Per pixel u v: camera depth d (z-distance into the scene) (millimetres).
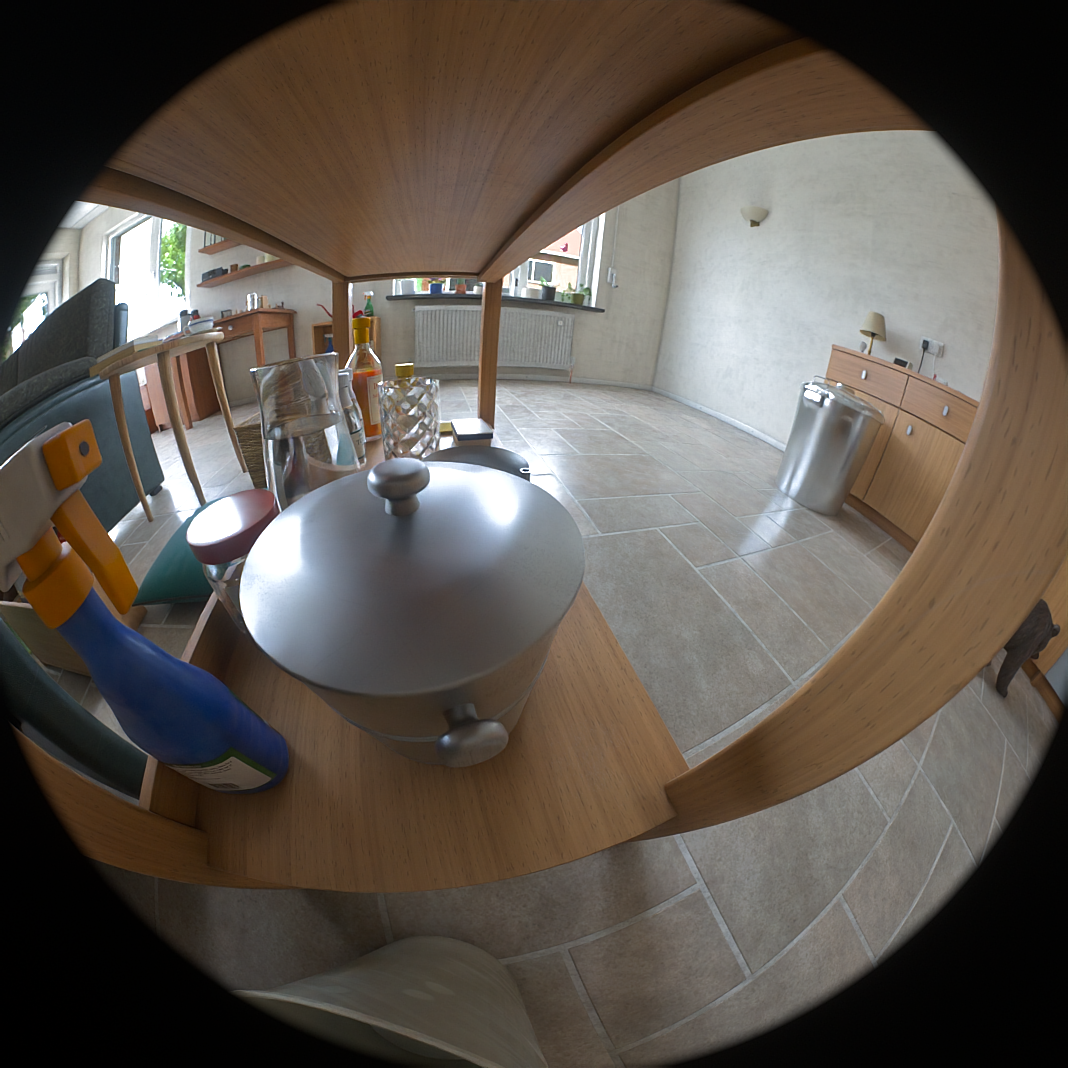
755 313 1747
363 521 115
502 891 180
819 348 1353
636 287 2491
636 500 901
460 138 100
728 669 433
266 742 118
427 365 2364
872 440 781
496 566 107
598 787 156
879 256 695
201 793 86
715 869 183
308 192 124
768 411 1884
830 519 968
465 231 290
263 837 85
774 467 1423
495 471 184
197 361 1461
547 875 198
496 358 699
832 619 517
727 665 440
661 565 657
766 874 158
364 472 170
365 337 519
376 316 2082
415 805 135
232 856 64
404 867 100
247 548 157
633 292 2517
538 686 220
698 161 84
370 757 155
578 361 2811
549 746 180
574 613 285
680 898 161
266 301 1339
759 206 1276
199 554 137
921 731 233
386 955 68
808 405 926
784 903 115
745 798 92
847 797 204
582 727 193
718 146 65
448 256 409
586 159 123
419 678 75
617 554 679
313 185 117
